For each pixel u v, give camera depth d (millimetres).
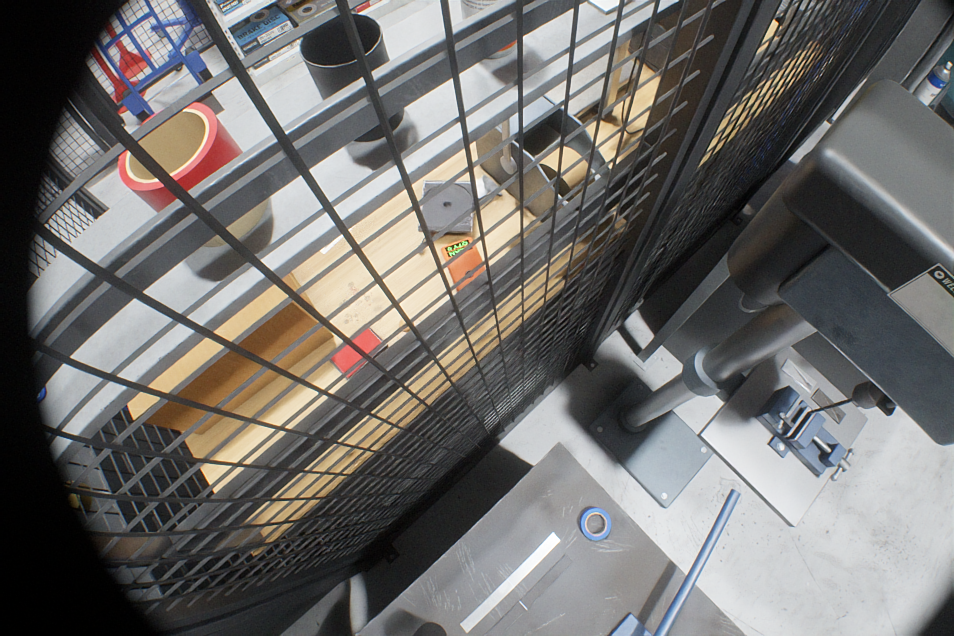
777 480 843
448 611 776
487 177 1097
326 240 429
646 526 1628
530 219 1088
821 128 2452
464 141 294
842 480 1698
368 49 439
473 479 1681
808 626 1481
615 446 1694
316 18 171
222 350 268
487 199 377
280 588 772
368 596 1506
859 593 1522
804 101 1313
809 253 501
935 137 390
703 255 2091
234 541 701
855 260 418
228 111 2398
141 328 376
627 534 838
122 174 329
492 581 800
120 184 2193
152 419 718
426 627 736
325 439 474
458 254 411
